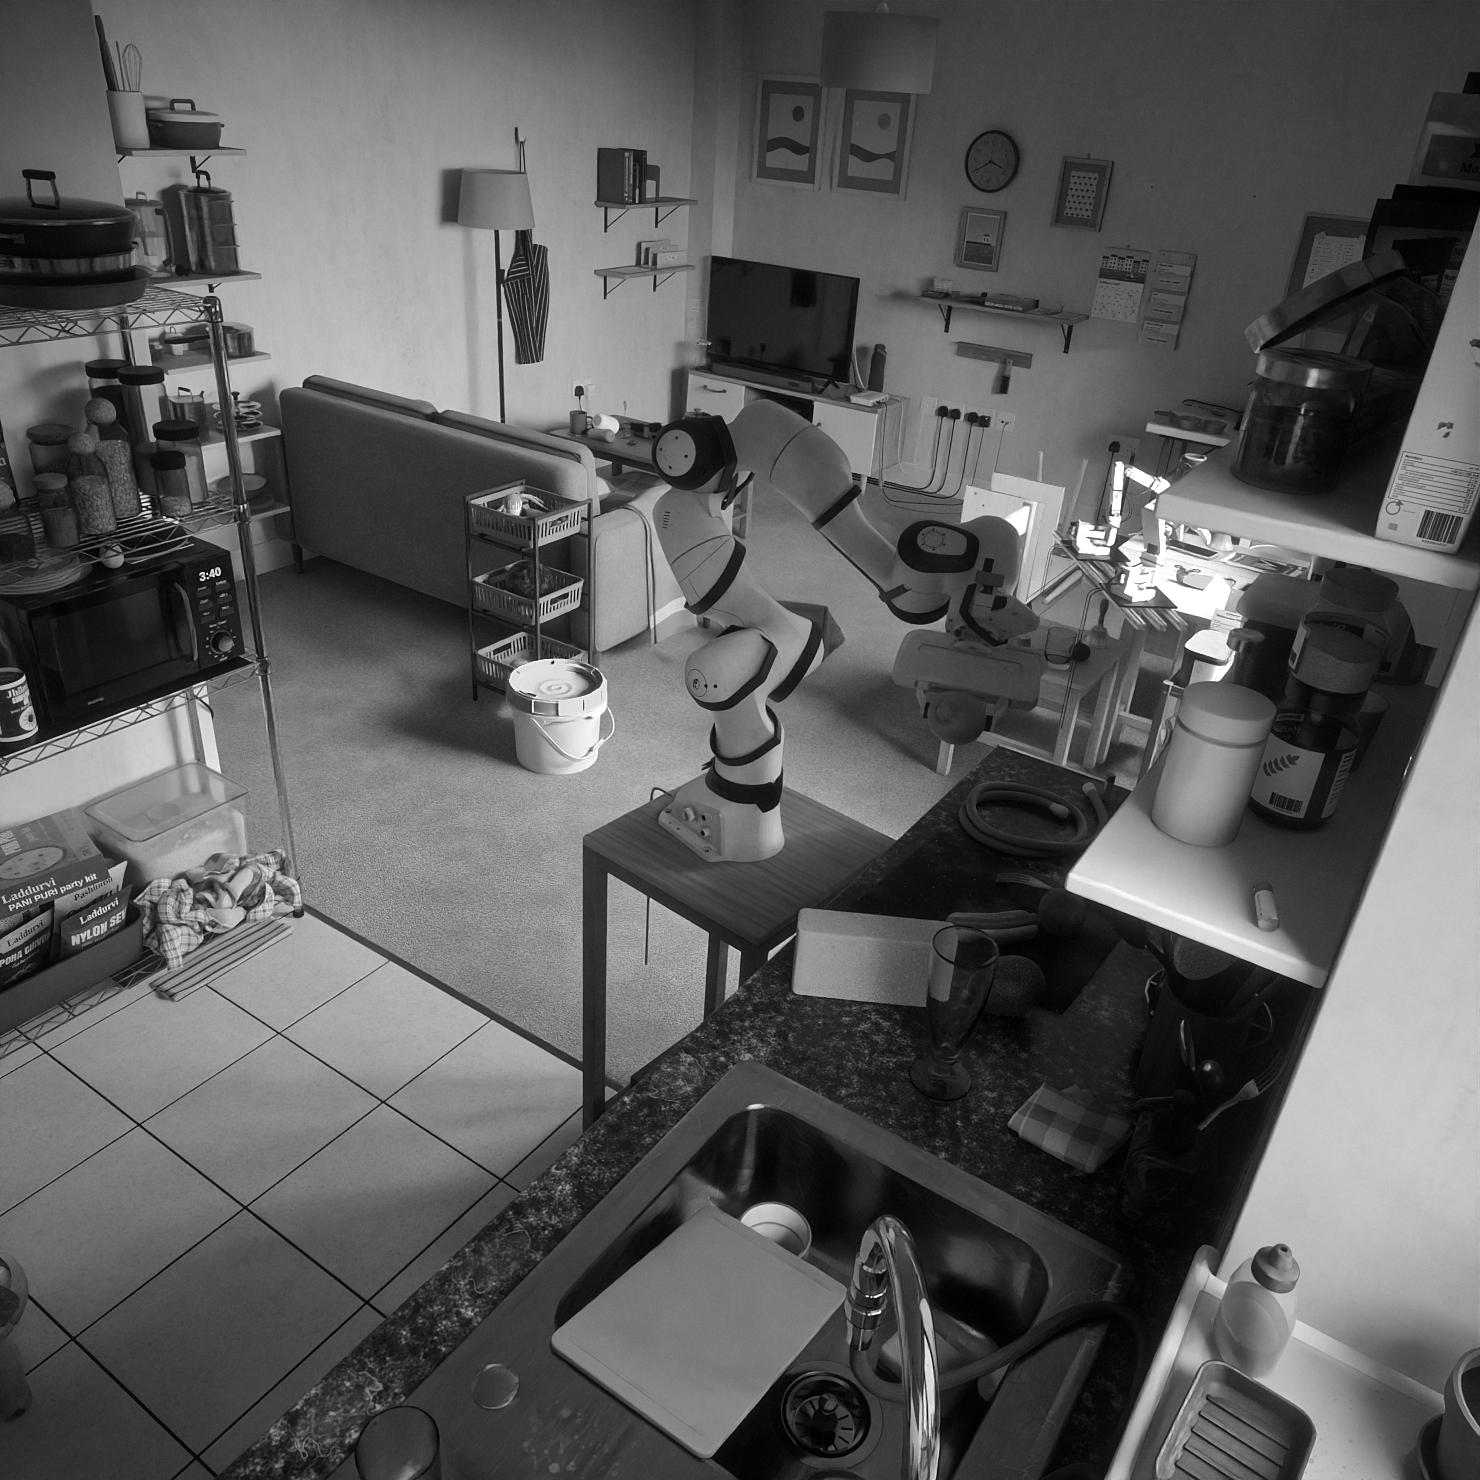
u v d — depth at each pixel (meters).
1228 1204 1.282
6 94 2.261
